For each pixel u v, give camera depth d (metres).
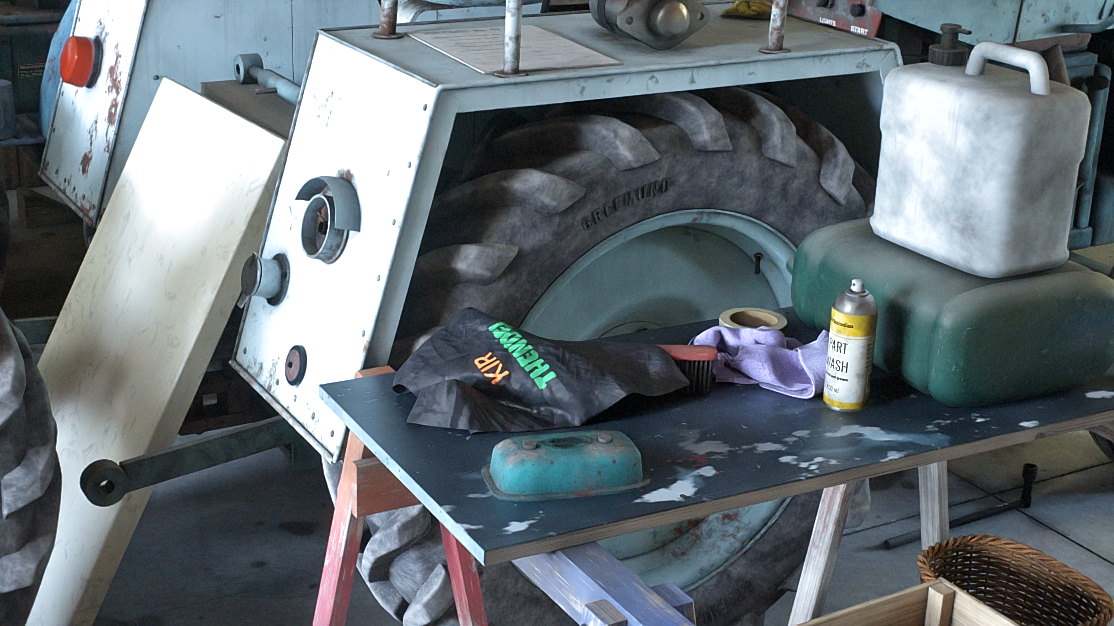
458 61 2.606
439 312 2.595
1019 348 2.359
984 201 2.328
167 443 3.104
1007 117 2.274
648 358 2.367
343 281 2.602
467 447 2.207
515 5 2.474
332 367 2.596
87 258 3.508
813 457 2.219
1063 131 2.322
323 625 2.481
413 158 2.466
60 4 4.917
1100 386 2.492
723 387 2.433
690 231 2.914
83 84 3.704
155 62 3.551
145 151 3.455
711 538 3.137
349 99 2.664
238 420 3.400
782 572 3.154
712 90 2.812
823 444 2.259
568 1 6.319
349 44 2.680
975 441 2.295
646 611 1.873
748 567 3.119
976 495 3.987
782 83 3.244
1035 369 2.389
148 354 3.183
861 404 2.366
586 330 2.860
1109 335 2.439
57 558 3.210
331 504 3.817
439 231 2.657
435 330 2.578
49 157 3.920
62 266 5.282
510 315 2.653
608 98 2.734
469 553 2.559
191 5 3.552
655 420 2.313
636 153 2.649
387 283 2.494
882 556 3.683
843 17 3.604
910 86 2.410
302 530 3.695
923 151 2.410
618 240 2.742
